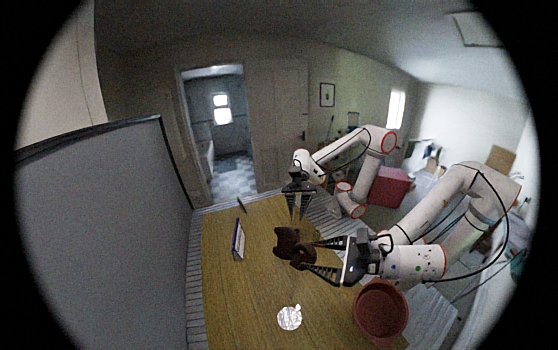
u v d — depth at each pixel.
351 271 0.245
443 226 1.300
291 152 2.061
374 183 1.782
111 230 0.244
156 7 0.464
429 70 1.526
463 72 0.942
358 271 0.239
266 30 1.260
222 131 4.170
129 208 0.349
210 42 1.179
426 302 0.331
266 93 1.612
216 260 0.686
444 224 1.321
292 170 0.468
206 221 0.956
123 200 0.327
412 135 3.260
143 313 0.221
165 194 0.659
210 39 1.160
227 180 2.933
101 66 0.579
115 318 0.132
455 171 0.257
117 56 0.749
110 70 0.710
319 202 1.094
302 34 1.376
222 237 0.832
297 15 0.947
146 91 1.165
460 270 0.716
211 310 0.449
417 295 0.378
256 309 0.469
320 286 0.544
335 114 2.223
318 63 1.712
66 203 0.122
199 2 0.589
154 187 0.557
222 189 2.632
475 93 1.222
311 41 1.515
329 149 0.709
